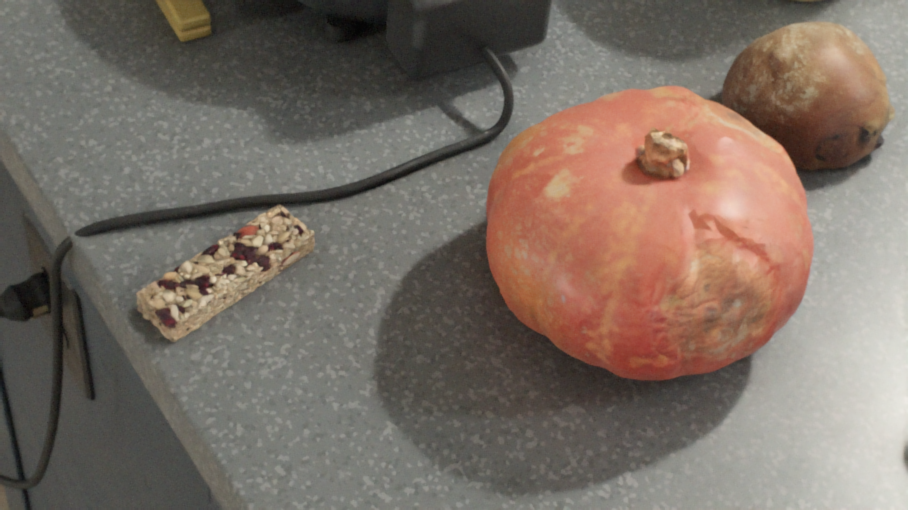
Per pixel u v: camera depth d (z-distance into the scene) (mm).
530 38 1022
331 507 808
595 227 822
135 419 1046
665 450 848
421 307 901
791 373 890
